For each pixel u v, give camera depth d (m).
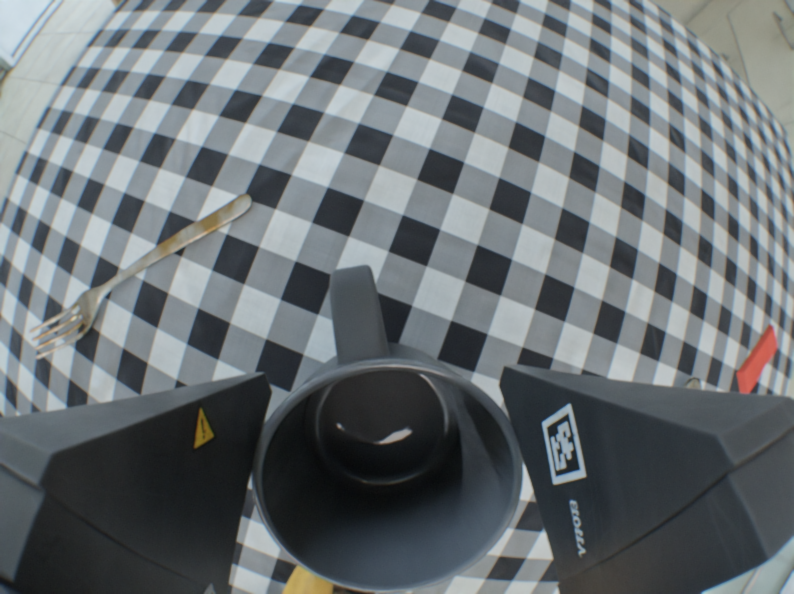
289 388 0.176
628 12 0.236
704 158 0.224
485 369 0.187
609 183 0.207
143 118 0.180
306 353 0.179
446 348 0.186
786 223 0.239
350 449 0.170
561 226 0.200
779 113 0.369
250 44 0.192
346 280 0.118
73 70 0.176
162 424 0.051
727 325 0.211
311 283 0.183
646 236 0.207
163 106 0.183
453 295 0.189
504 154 0.201
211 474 0.066
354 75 0.196
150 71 0.184
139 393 0.166
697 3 0.610
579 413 0.065
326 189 0.188
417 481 0.168
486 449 0.127
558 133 0.207
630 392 0.058
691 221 0.214
